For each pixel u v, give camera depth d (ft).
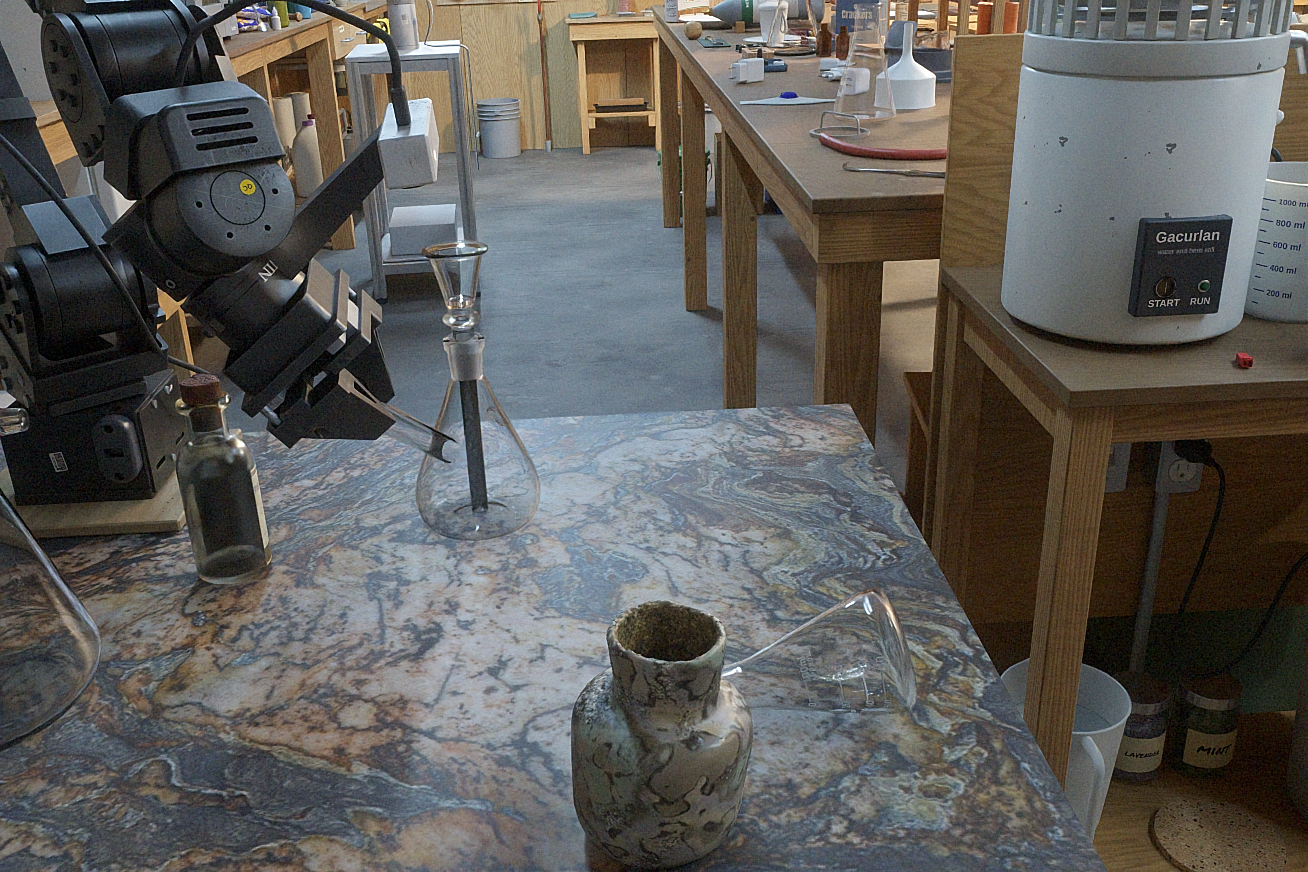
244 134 1.846
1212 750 5.052
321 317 2.039
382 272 13.359
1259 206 3.625
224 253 1.837
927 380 6.614
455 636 2.253
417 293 13.863
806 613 2.291
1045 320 3.776
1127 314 3.618
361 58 12.465
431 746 1.952
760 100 7.042
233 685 2.127
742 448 3.014
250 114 1.855
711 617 1.674
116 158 1.896
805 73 8.309
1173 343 3.658
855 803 1.797
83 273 2.546
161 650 2.238
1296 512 5.160
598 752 1.608
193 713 2.054
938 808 1.782
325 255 15.615
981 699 2.025
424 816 1.799
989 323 4.097
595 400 10.591
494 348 11.976
